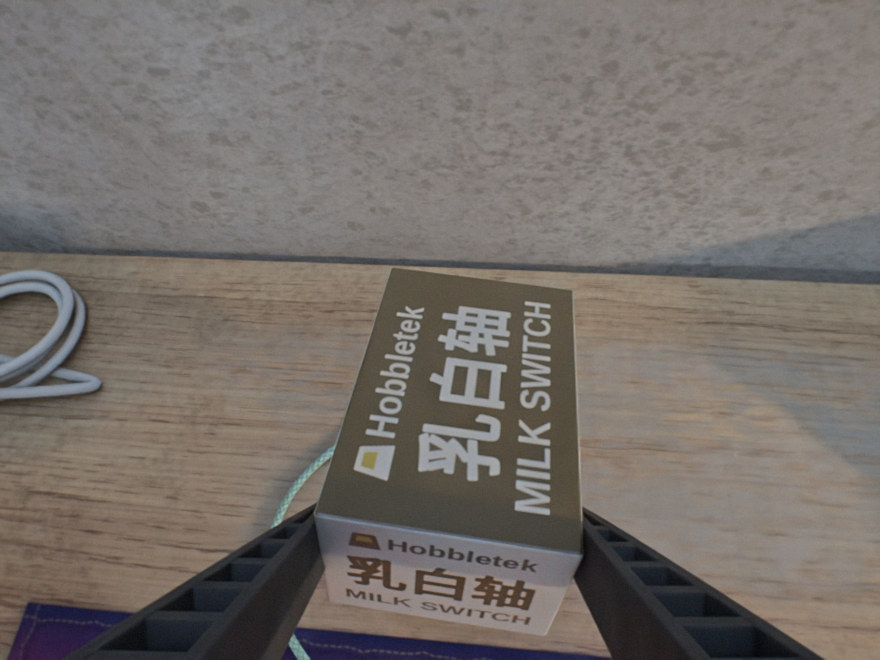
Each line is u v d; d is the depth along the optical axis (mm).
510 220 321
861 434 273
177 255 372
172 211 337
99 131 291
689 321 309
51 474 282
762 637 86
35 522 271
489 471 151
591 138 270
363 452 153
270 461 281
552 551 136
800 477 265
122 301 333
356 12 229
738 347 299
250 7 230
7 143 302
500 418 163
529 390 171
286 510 269
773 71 234
